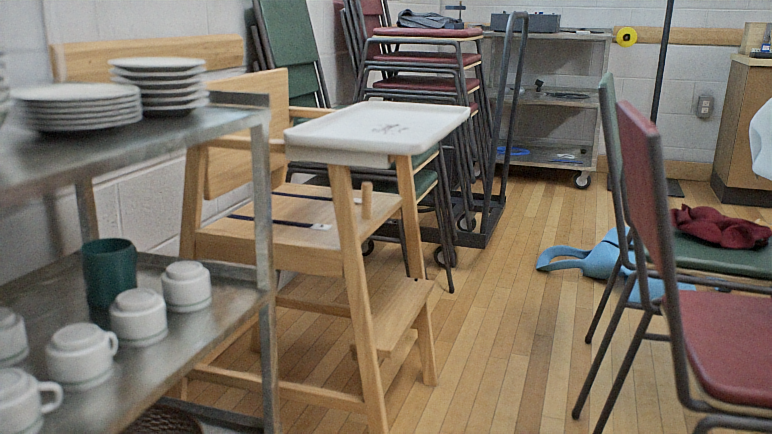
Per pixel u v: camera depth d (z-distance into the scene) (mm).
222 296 1145
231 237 1310
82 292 1152
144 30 1470
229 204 1911
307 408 1628
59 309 1088
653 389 1737
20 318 936
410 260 1644
